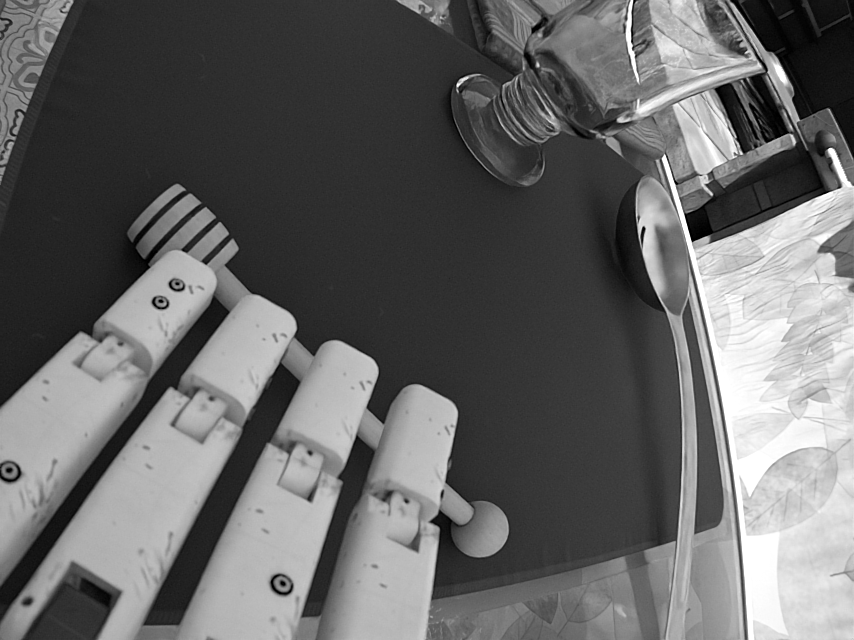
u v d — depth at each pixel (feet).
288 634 0.227
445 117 0.928
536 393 0.863
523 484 0.779
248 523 0.262
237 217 0.595
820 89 3.982
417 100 0.889
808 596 1.211
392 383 0.675
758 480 1.397
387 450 0.361
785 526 1.303
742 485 1.428
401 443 0.364
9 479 0.200
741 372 1.489
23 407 0.232
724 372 1.532
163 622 0.409
